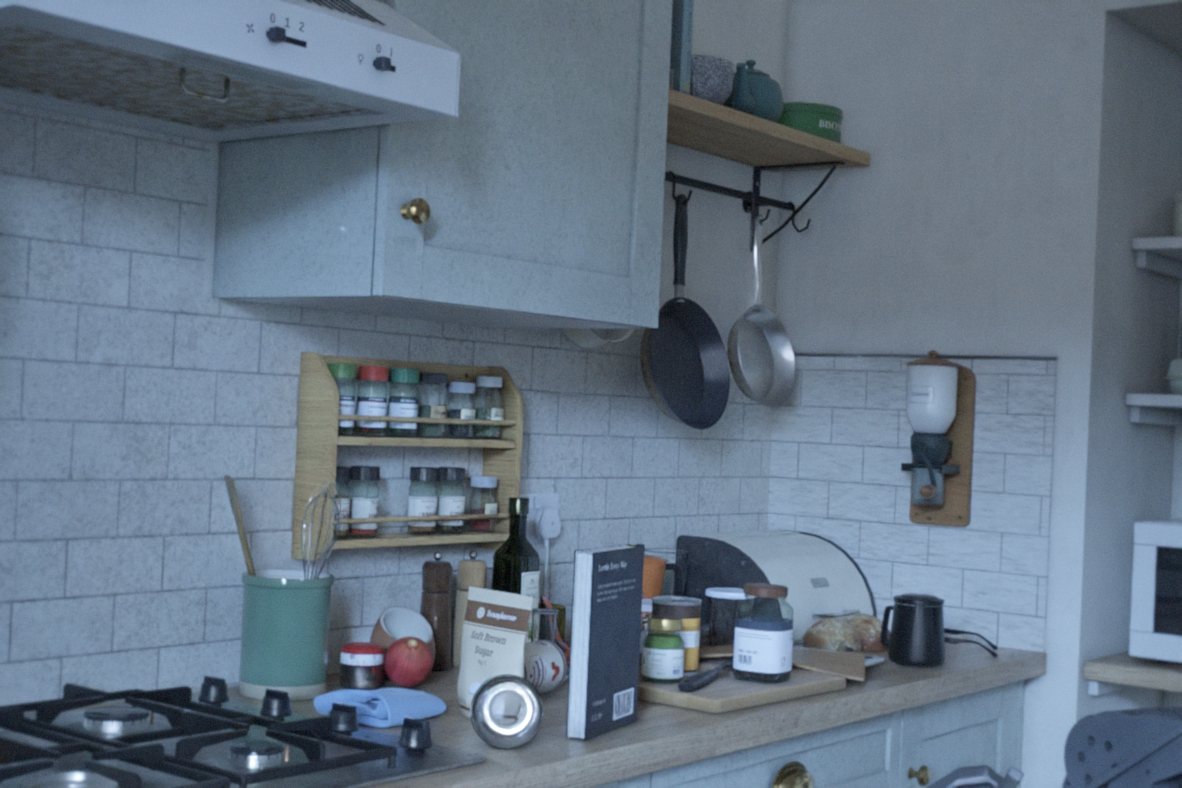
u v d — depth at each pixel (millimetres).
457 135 2152
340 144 2095
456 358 2626
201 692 2085
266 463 2319
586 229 2375
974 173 3143
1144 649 2981
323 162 2114
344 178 2088
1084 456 2988
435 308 2253
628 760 1990
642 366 2885
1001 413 3082
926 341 3192
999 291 3102
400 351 2525
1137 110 3141
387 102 1865
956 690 2716
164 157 2165
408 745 1855
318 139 2121
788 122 3162
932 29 3210
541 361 2795
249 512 2297
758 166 3316
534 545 2795
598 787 2009
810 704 2342
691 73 2859
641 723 2138
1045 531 3020
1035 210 3064
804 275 3368
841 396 3295
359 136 2074
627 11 2438
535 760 1882
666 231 3090
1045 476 3024
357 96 1837
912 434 3099
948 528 3140
